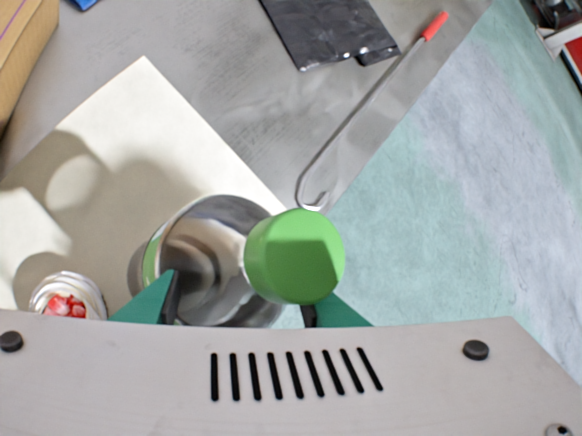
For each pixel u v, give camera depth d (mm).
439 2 600
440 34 578
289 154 410
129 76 339
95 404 55
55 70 304
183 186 353
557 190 2407
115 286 312
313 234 122
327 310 133
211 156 370
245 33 406
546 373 69
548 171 2369
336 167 435
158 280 144
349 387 67
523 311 1988
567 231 2416
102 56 328
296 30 425
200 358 72
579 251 2505
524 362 73
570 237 2435
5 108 256
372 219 1536
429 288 1635
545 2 2796
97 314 265
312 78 438
